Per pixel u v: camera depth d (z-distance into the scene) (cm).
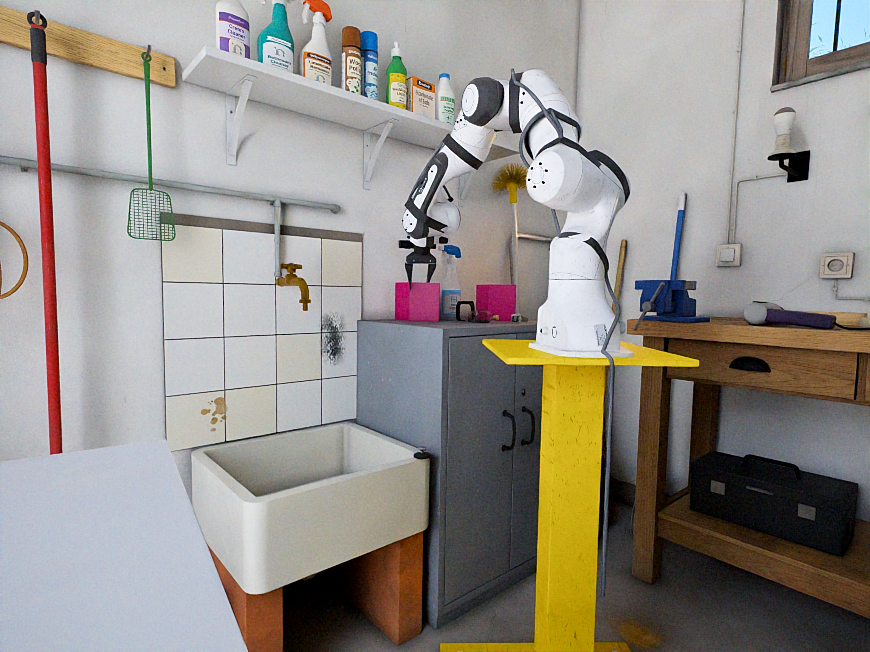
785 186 177.3
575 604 101.6
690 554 184.1
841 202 165.8
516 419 156.3
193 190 131.0
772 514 147.8
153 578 13.9
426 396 139.3
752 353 140.4
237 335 140.3
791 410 178.4
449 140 129.5
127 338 123.4
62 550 15.3
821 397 130.1
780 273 179.3
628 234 222.2
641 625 143.8
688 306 153.2
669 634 140.4
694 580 167.3
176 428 131.5
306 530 108.5
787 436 179.6
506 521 156.4
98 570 14.3
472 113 112.6
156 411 128.8
